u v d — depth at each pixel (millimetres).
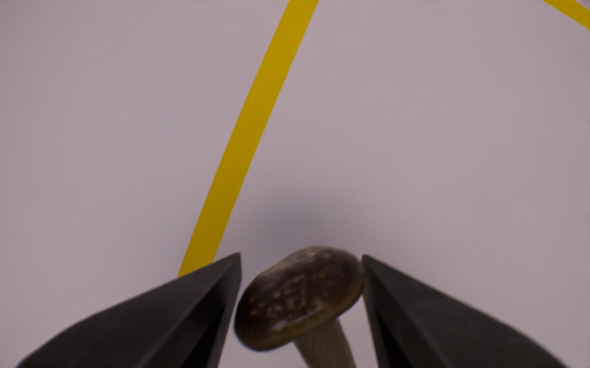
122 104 305
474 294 318
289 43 312
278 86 311
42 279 301
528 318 320
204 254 307
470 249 318
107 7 305
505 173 320
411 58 317
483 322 76
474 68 319
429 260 316
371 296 114
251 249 309
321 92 313
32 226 301
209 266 111
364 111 314
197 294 91
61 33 303
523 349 64
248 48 310
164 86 307
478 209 318
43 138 302
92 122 304
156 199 306
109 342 66
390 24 316
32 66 301
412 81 316
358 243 313
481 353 65
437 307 85
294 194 311
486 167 319
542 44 323
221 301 106
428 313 82
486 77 320
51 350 60
